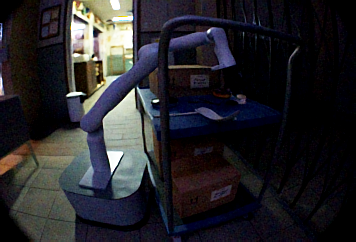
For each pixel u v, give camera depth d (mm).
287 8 712
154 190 937
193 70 919
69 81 2397
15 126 1010
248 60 2757
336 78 527
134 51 2526
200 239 739
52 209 828
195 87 953
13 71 1488
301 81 3109
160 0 2188
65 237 644
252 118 583
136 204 770
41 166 1271
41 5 1760
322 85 2242
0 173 999
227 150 1638
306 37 2656
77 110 2317
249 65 2791
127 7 5269
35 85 2110
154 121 572
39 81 2219
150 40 2389
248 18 2494
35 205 811
